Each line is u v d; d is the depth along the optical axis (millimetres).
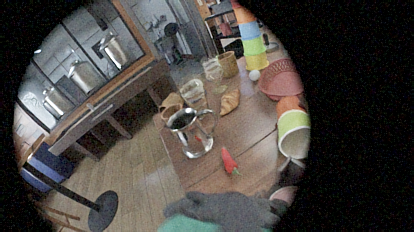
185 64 3743
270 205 80
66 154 2849
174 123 390
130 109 2689
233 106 434
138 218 1167
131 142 2245
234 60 551
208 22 2171
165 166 1450
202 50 2628
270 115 345
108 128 2784
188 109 374
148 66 2299
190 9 2051
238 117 407
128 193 1459
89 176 2215
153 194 1275
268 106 368
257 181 257
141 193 1362
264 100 392
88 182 2094
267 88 408
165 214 98
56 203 2198
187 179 356
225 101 445
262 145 304
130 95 1866
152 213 1134
